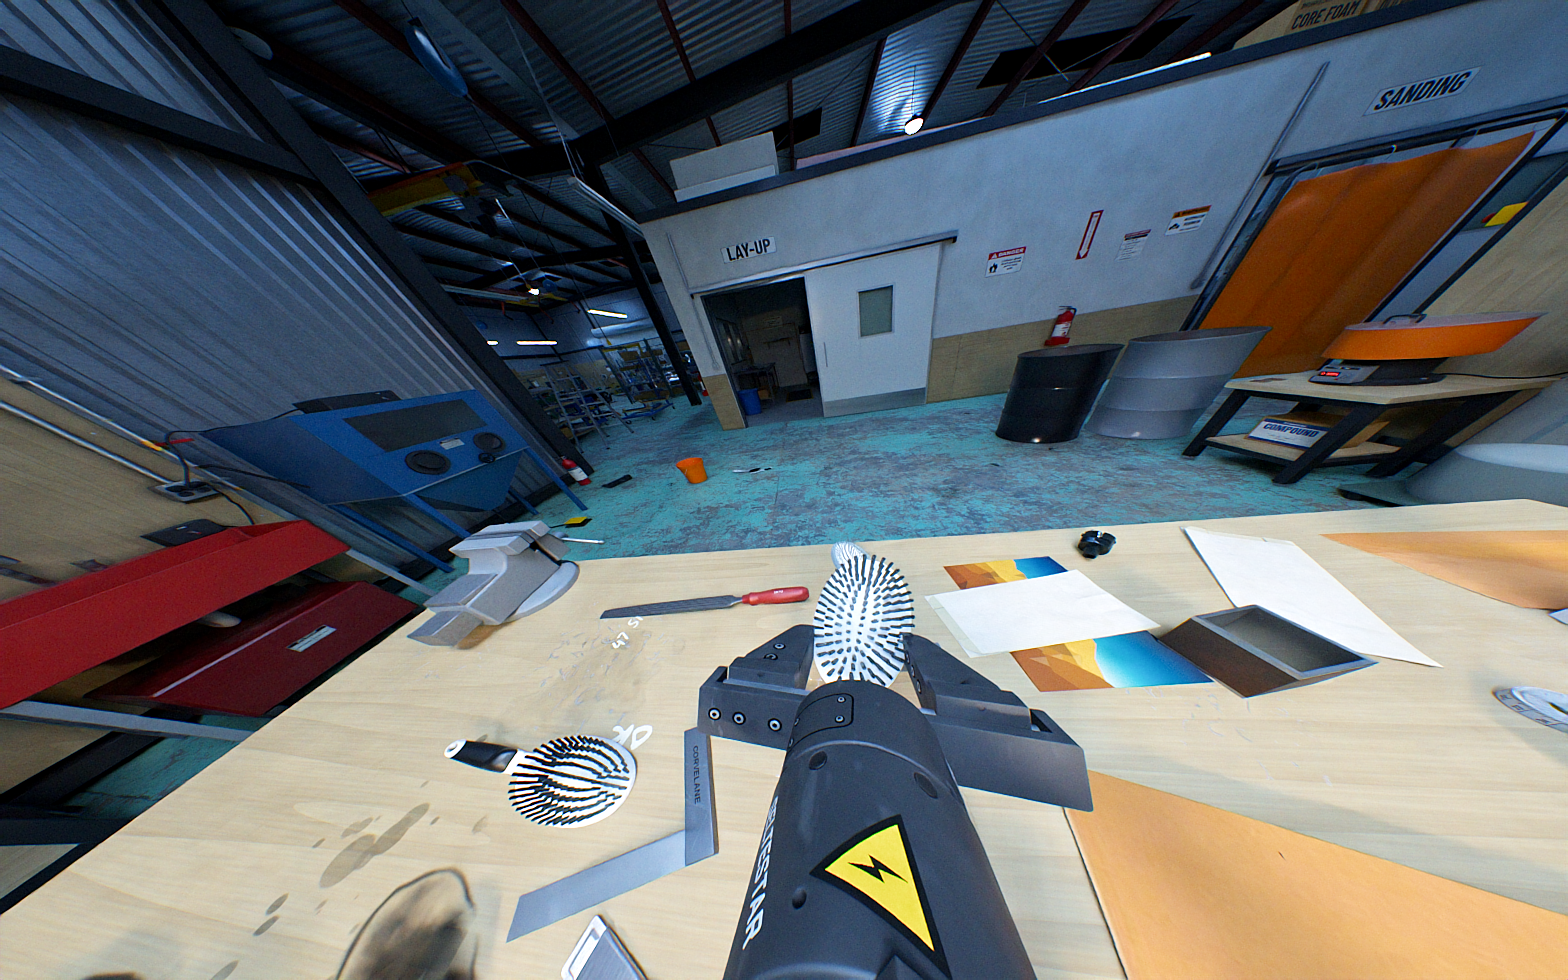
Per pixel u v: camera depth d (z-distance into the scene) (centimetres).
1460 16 206.2
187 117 150.0
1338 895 17.0
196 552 128.2
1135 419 219.0
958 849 6.4
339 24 309.3
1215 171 259.7
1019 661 32.5
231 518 142.4
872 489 219.9
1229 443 169.2
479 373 277.6
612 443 517.0
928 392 406.8
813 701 11.7
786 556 55.1
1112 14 471.6
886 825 6.4
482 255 914.4
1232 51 219.5
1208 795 22.2
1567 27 206.7
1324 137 244.2
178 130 147.0
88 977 23.0
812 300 337.3
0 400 104.4
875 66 487.8
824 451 309.6
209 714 119.3
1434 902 16.4
